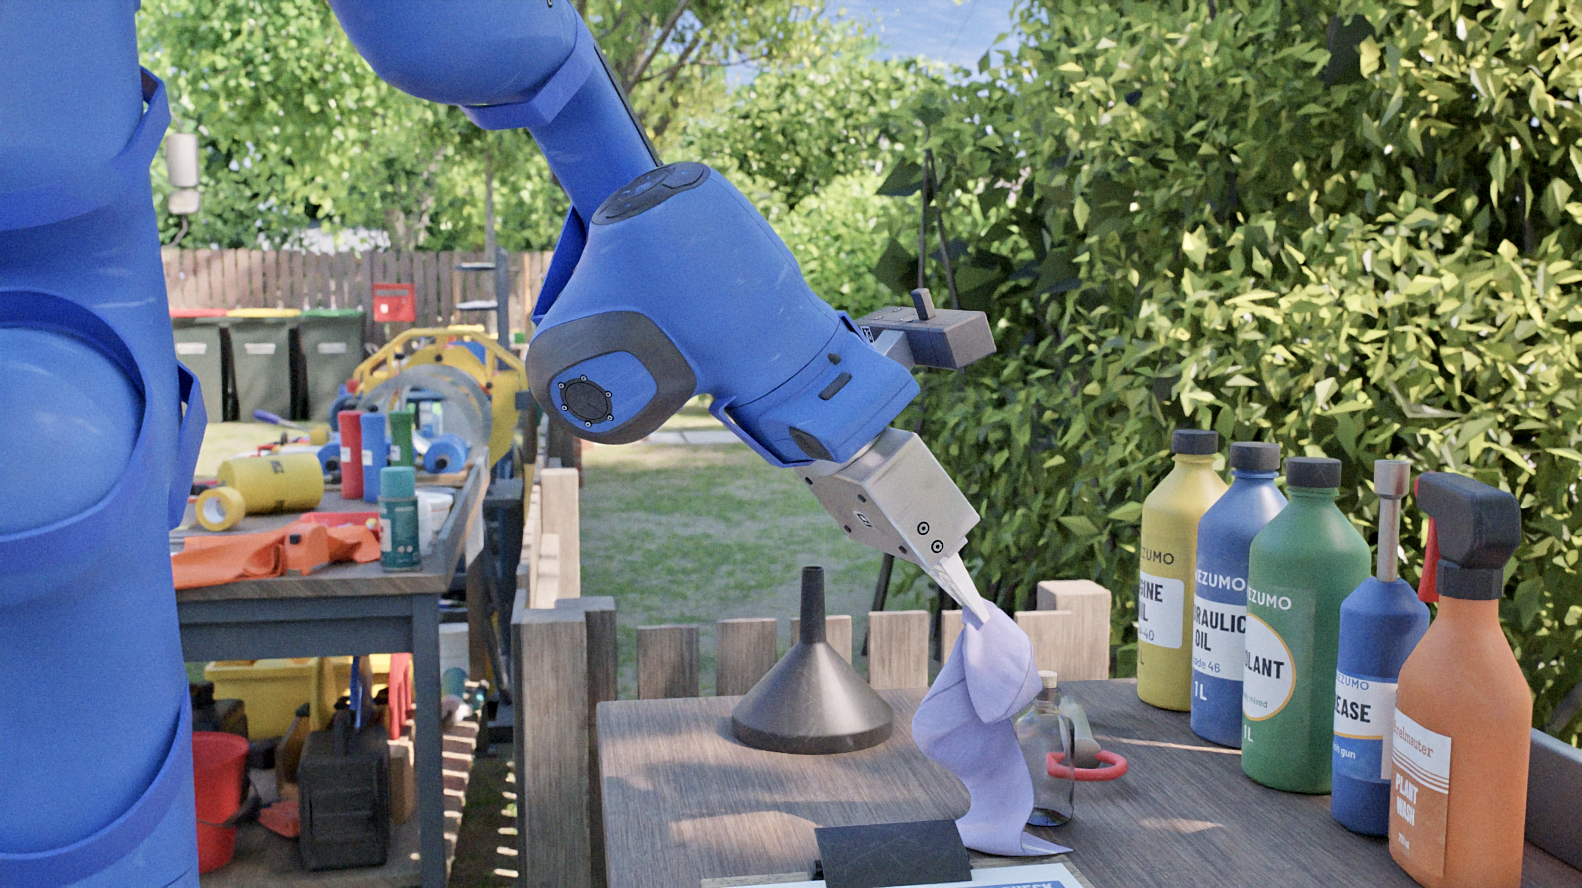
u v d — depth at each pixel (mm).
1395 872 896
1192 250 2813
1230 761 1103
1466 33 2844
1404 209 2787
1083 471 3208
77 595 562
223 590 2354
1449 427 2459
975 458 4463
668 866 904
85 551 544
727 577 6027
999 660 920
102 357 593
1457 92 3092
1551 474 2484
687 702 1257
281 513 3037
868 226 10026
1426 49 3128
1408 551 2452
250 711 3251
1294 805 1011
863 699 1151
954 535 867
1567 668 2558
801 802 1016
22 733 593
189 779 665
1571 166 3059
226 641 2427
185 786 659
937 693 944
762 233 818
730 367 830
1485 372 2537
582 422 861
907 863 870
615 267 813
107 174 604
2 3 567
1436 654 863
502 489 4871
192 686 2742
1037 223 4802
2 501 520
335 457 3399
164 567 611
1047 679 966
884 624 2205
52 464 528
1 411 522
